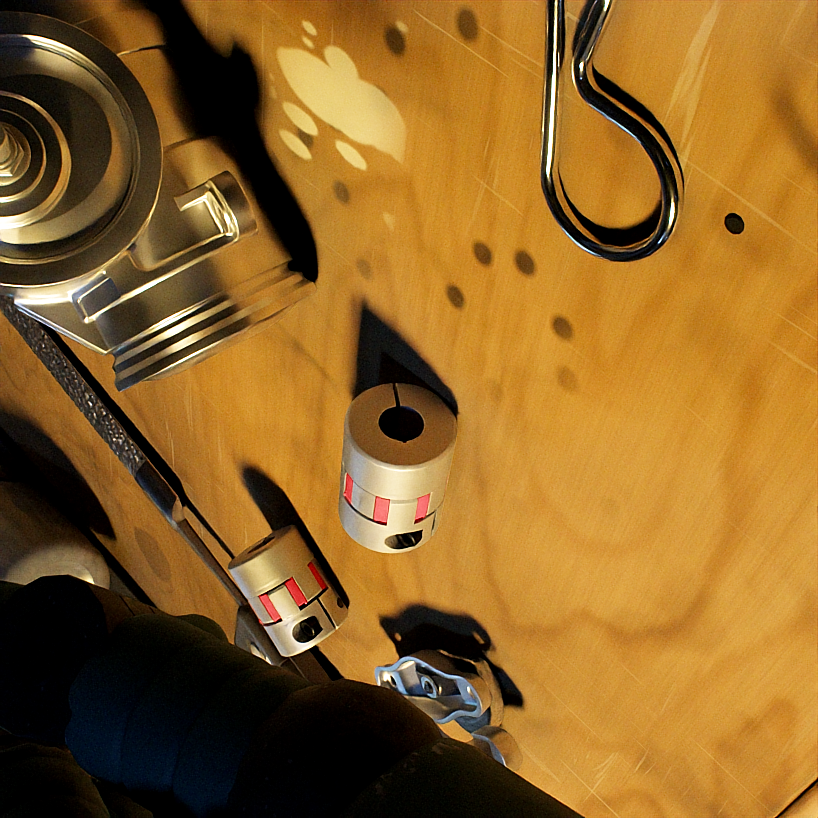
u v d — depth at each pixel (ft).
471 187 0.796
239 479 1.420
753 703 0.849
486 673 1.140
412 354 0.965
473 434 0.956
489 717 1.153
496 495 0.977
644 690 0.955
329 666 1.515
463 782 0.301
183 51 0.999
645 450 0.796
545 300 0.797
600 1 0.614
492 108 0.740
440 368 0.943
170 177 0.893
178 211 0.894
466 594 1.112
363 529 0.985
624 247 0.698
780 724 0.837
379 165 0.865
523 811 0.293
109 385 1.621
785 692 0.814
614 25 0.632
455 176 0.803
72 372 1.654
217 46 0.953
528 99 0.711
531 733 1.158
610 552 0.891
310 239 0.997
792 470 0.700
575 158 0.706
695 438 0.751
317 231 0.981
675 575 0.843
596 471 0.852
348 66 0.829
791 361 0.657
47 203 0.808
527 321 0.824
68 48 0.821
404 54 0.778
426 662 1.154
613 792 1.088
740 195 0.626
